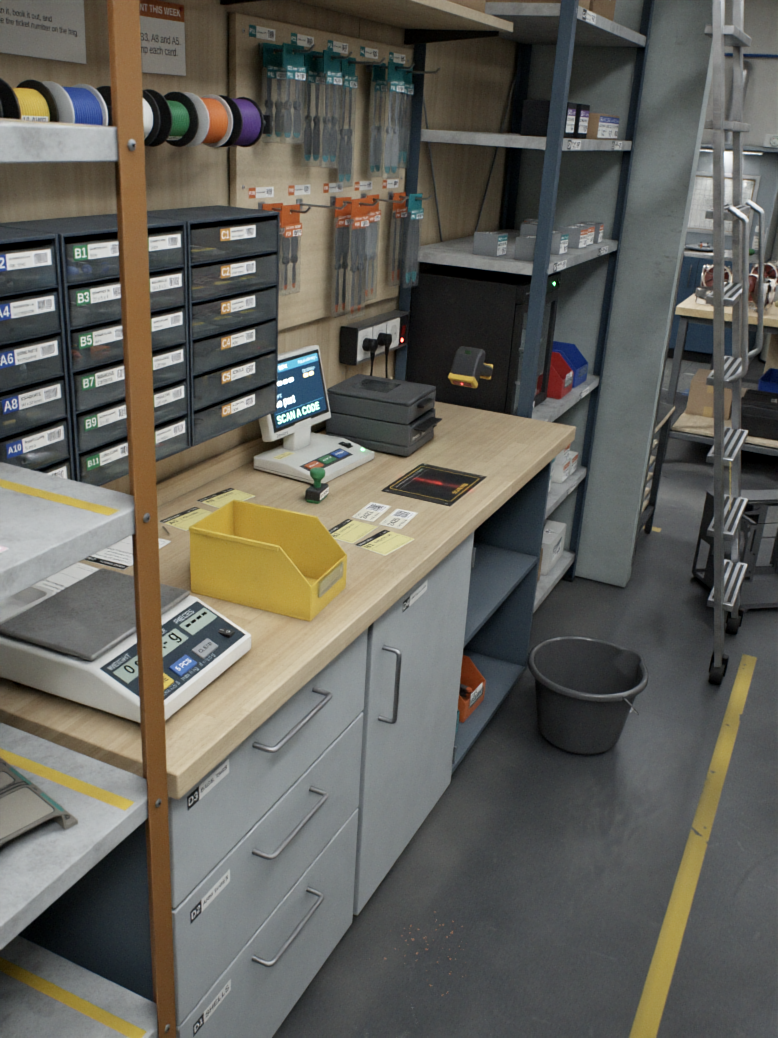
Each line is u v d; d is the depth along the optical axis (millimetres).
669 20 3203
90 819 1149
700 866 2439
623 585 3901
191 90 1896
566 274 3609
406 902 2271
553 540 3680
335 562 1739
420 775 2267
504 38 3227
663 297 3486
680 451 5653
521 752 2842
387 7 2143
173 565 1796
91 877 1396
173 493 2092
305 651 1536
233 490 2164
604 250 3289
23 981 1386
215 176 2020
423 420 2494
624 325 3577
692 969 2136
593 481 3818
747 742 2955
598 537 3882
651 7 3165
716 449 2997
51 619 1406
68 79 1613
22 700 1367
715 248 2818
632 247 3478
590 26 2695
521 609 3025
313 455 2314
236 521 1789
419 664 2096
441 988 2051
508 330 2857
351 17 2371
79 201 1692
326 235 2438
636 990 2075
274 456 2291
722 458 3025
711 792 2718
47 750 1265
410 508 2128
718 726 3027
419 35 2607
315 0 2095
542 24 2720
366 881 2079
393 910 2246
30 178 1584
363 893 2078
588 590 3871
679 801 2674
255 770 1503
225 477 2241
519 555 2944
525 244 2778
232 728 1338
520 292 2806
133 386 999
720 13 2628
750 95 7703
